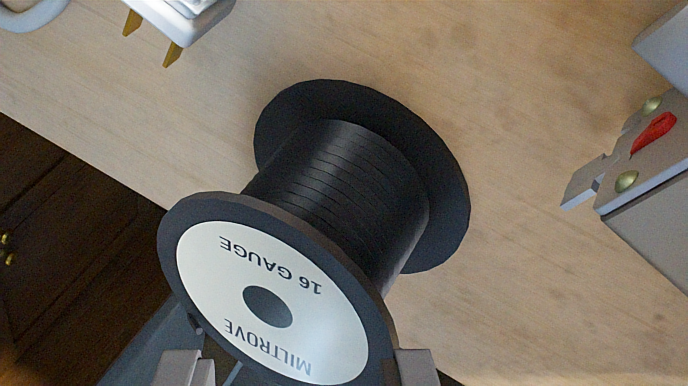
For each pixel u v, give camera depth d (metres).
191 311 0.190
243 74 0.197
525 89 0.157
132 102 0.230
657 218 0.124
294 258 0.153
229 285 0.172
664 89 0.141
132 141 0.242
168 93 0.218
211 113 0.214
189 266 0.176
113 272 2.138
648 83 0.142
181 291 0.186
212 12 0.173
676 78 0.121
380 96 0.176
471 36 0.155
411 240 0.183
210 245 0.166
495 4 0.148
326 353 0.169
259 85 0.197
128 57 0.217
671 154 0.120
